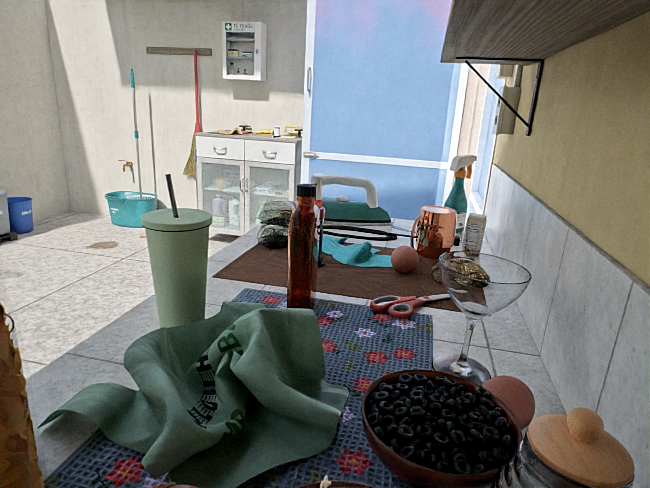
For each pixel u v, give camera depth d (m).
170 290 0.625
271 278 0.880
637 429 0.369
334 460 0.435
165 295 0.630
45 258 3.098
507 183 1.049
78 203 4.336
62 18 3.830
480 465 0.363
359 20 2.775
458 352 0.648
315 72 2.929
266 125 3.684
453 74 2.730
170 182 0.613
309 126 3.036
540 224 0.729
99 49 3.833
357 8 2.759
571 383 0.520
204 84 3.706
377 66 2.825
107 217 4.207
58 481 0.395
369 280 0.898
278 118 3.644
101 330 0.655
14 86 3.640
